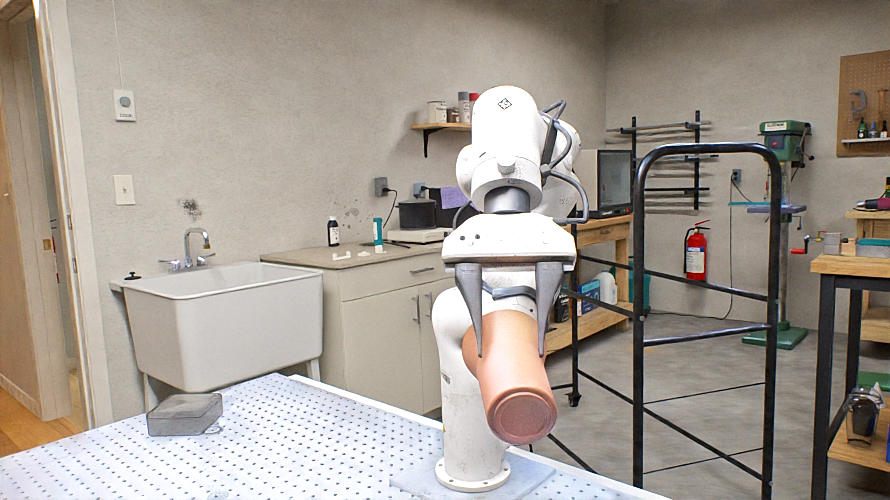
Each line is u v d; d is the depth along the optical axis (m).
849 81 3.967
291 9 2.784
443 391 0.955
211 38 2.505
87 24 2.158
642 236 1.630
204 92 2.496
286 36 2.773
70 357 3.998
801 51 4.150
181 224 2.455
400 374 2.638
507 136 0.624
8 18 2.871
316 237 2.964
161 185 2.386
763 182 4.408
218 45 2.530
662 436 2.683
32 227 3.032
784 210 3.789
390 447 1.119
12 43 2.918
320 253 2.679
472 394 0.925
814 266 1.962
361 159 3.152
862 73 3.916
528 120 0.643
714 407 2.982
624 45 4.986
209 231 2.547
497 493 0.925
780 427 2.729
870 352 3.739
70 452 1.150
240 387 1.479
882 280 1.873
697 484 2.268
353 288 2.408
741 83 4.427
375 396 2.533
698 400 3.079
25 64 2.971
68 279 2.261
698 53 4.603
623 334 4.357
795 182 4.269
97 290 2.222
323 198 2.982
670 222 4.905
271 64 2.723
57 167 2.158
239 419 1.279
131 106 2.268
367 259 2.436
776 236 1.772
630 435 2.705
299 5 2.815
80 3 2.137
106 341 2.266
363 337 2.463
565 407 3.054
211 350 1.960
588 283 4.153
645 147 4.970
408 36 3.356
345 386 2.419
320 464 1.063
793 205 3.981
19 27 2.944
